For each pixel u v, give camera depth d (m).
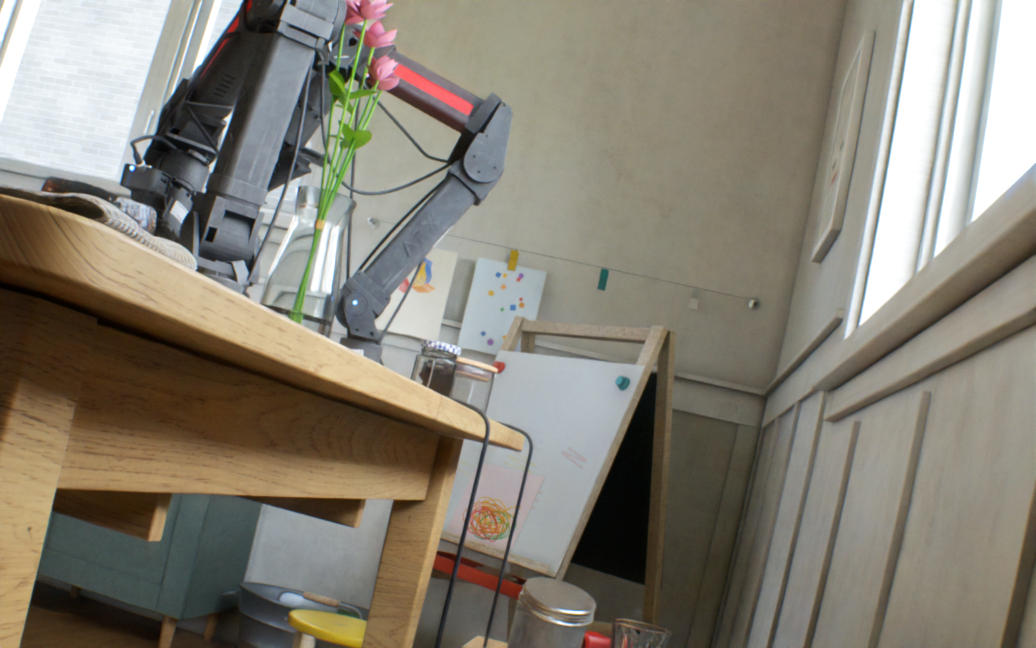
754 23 3.486
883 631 1.086
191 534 2.980
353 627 2.508
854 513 1.426
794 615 1.746
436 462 1.609
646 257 3.417
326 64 1.631
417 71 1.667
